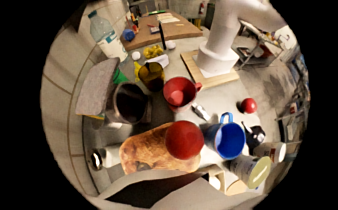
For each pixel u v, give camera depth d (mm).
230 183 143
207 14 1774
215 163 182
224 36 155
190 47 375
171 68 320
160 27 263
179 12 1726
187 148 81
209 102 257
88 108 76
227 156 135
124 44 444
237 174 122
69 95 130
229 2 72
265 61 1251
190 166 116
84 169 92
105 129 176
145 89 287
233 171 144
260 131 141
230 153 145
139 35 478
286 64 1731
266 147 125
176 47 378
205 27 2242
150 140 133
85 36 170
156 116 247
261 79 1299
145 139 134
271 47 1767
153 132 140
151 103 258
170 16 652
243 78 1314
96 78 96
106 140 217
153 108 258
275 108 1007
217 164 180
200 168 180
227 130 204
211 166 176
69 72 127
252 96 1157
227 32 141
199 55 255
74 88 154
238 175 117
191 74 286
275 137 781
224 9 94
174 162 119
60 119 80
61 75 92
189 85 216
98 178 113
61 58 76
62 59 83
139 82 302
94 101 80
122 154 119
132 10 795
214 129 170
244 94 261
